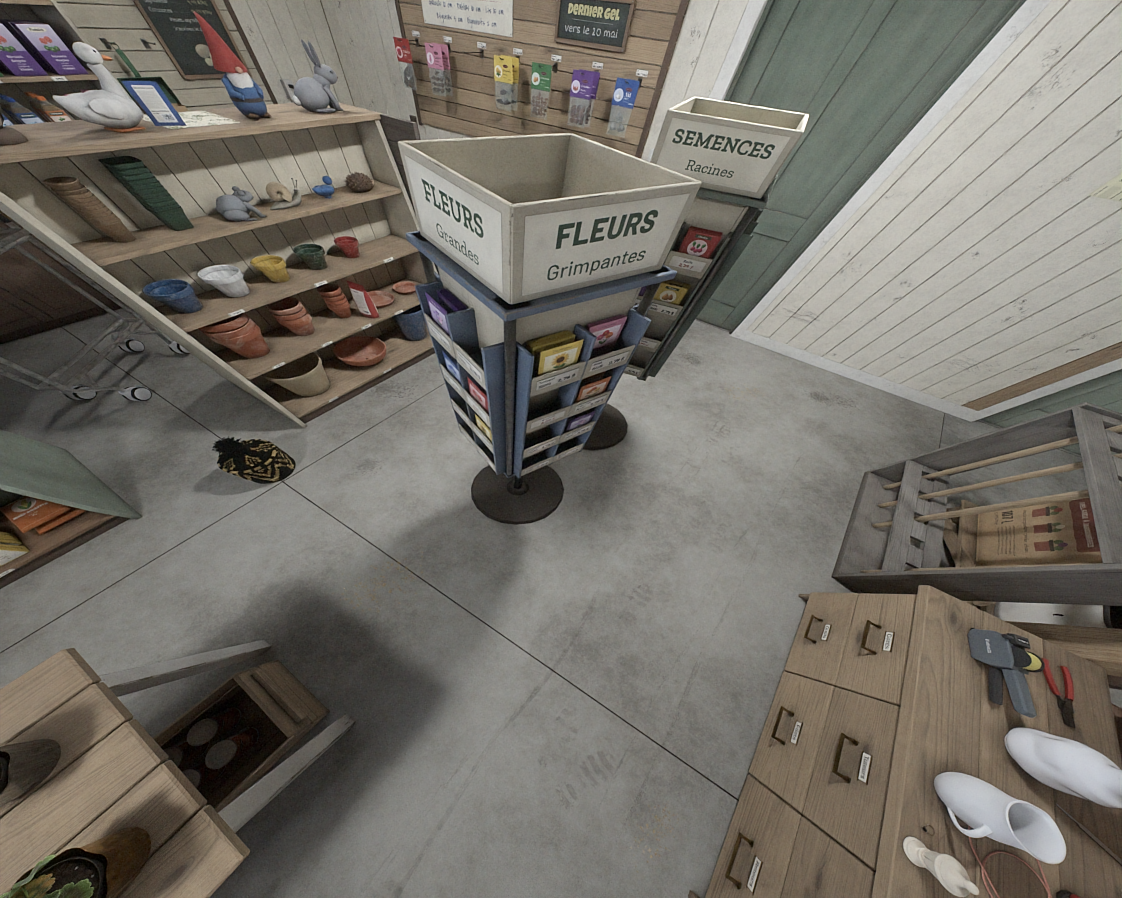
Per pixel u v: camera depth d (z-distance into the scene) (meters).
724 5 1.587
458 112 2.579
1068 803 0.804
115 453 1.817
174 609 1.407
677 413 2.297
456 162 0.478
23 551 1.384
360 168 1.621
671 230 0.468
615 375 0.758
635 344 0.651
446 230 0.464
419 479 1.854
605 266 0.466
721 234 0.863
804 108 1.748
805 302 2.407
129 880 0.559
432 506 1.764
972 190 1.641
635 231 0.436
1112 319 1.735
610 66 1.941
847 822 0.857
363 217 1.782
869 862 0.776
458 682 1.329
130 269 1.286
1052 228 1.609
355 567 1.557
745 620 1.541
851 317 2.328
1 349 2.206
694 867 1.086
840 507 1.940
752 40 1.641
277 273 1.532
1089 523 1.412
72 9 1.847
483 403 0.727
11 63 1.684
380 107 2.898
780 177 2.000
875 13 1.438
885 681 1.024
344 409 2.111
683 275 1.007
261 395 1.689
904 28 1.436
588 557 1.662
